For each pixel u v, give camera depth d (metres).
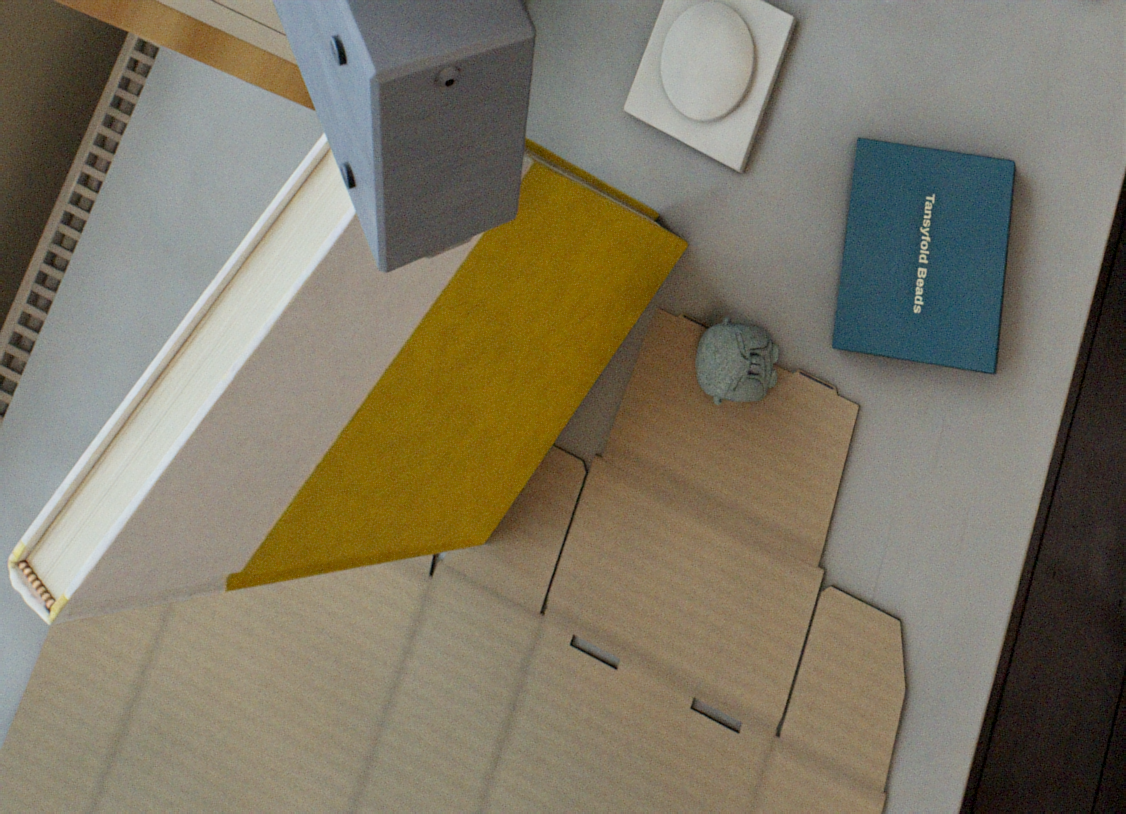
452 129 0.258
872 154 0.564
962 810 1.224
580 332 0.514
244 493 0.356
